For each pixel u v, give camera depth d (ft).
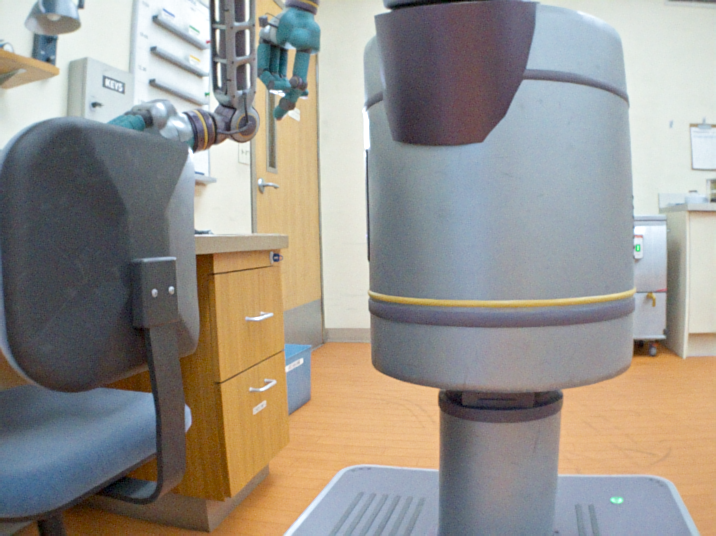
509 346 1.852
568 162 1.810
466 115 1.793
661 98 11.219
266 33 4.098
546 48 1.773
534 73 1.770
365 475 3.376
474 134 1.814
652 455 5.489
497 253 1.838
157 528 4.337
